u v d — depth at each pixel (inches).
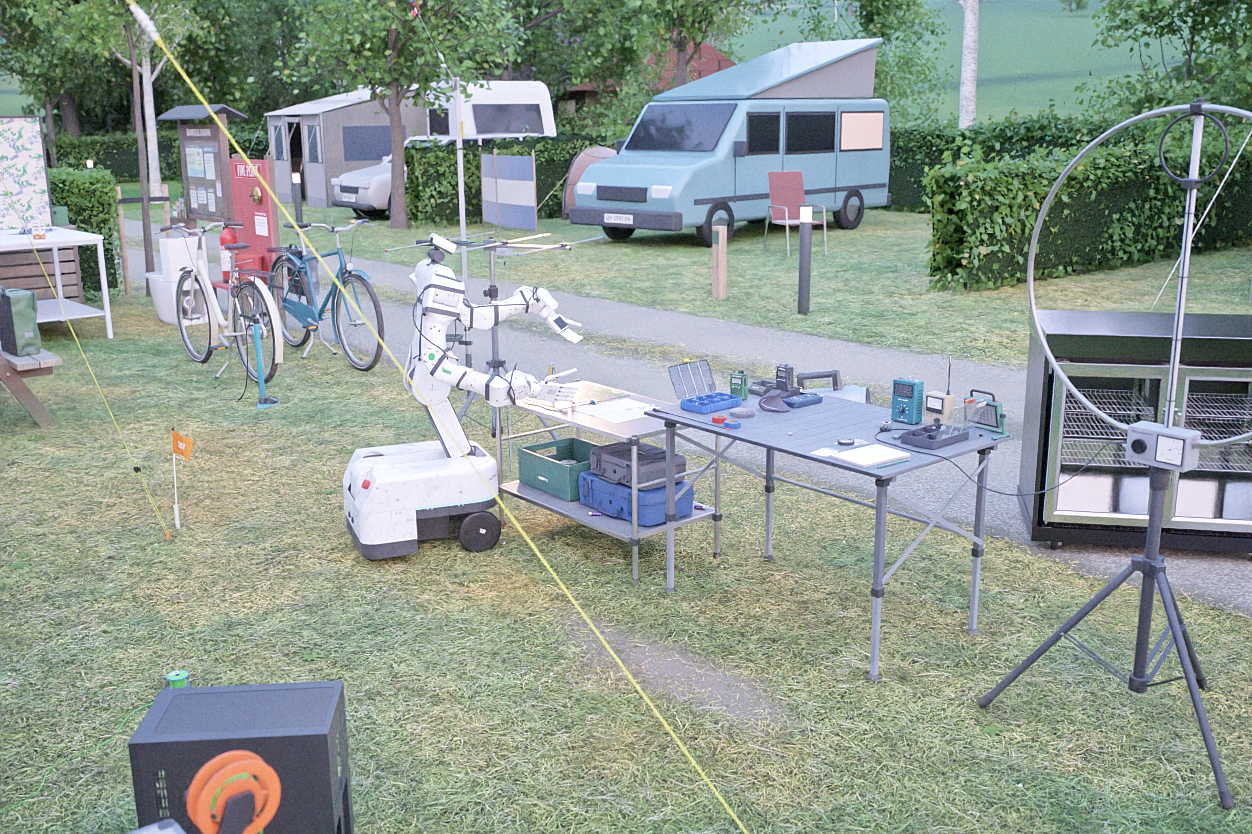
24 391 279.58
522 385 183.70
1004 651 160.55
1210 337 182.41
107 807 125.69
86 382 333.25
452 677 153.54
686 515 192.38
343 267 342.23
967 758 133.82
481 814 124.15
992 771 131.21
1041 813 121.75
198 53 1565.45
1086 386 203.30
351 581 187.61
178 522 212.20
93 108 1673.68
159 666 158.70
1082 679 151.67
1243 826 119.52
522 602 178.75
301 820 107.90
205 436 274.48
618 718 143.96
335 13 759.10
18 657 161.47
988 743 137.17
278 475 244.04
